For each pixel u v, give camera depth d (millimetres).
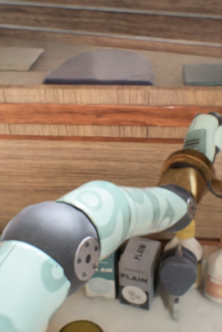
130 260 820
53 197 921
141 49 1084
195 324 829
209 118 620
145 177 870
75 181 894
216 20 988
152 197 454
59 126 825
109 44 1109
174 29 1032
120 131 816
